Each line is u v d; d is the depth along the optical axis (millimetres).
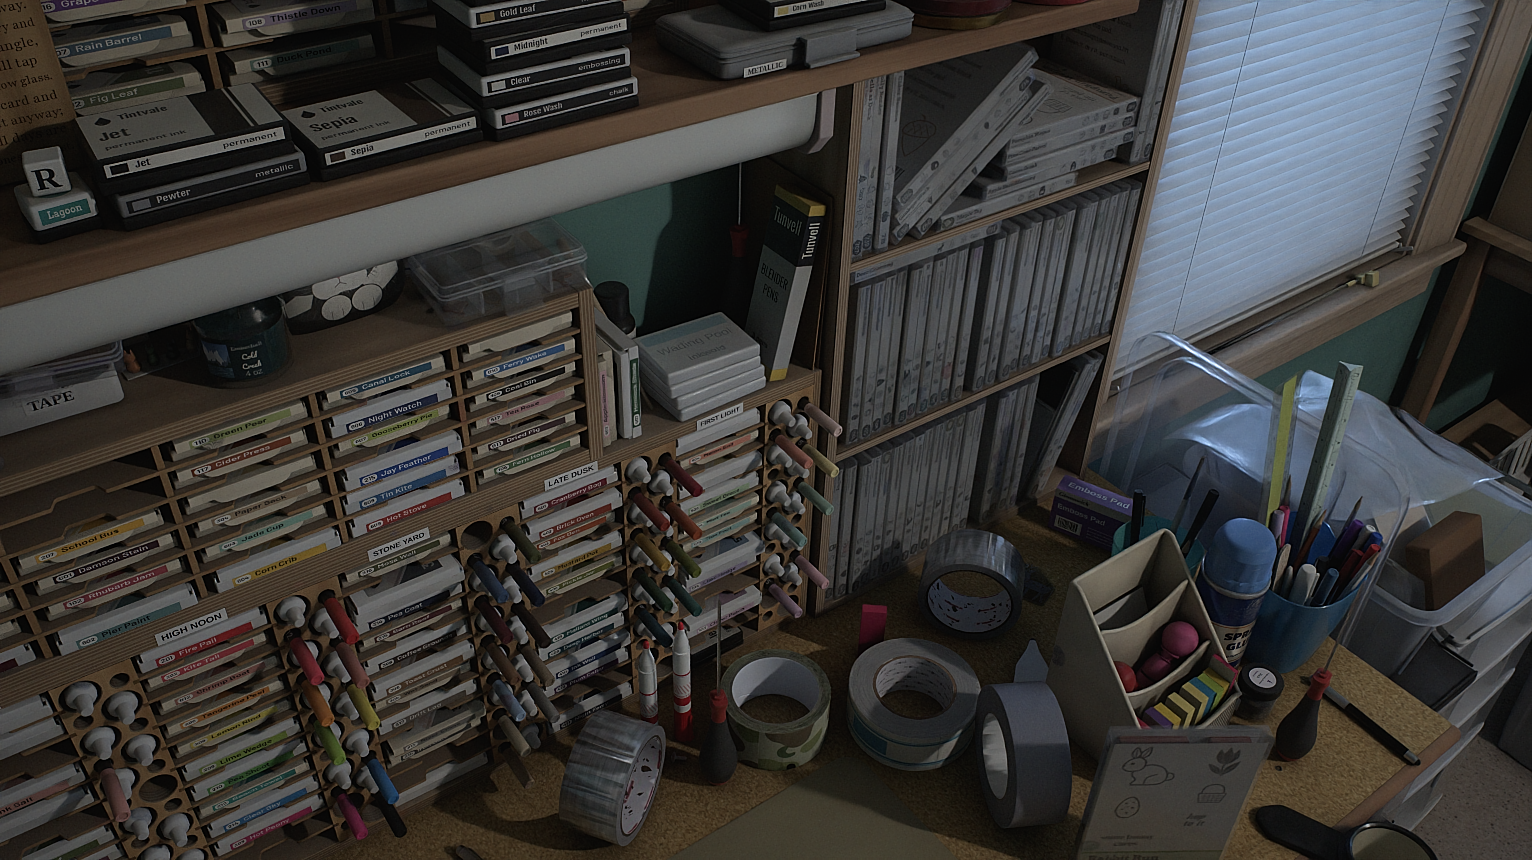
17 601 815
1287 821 1154
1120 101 1228
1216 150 1676
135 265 628
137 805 945
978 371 1306
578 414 1034
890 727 1180
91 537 810
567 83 733
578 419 1033
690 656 1268
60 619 835
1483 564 1535
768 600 1323
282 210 661
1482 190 2239
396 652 1034
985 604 1361
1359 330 2222
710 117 799
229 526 881
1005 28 919
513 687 1141
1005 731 1099
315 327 891
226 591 896
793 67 830
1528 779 2139
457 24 701
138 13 686
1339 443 1251
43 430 794
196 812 993
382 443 924
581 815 1072
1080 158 1229
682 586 1212
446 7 708
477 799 1158
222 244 650
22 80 647
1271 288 1981
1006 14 918
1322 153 1844
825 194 1072
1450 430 2727
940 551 1313
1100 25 1251
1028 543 1466
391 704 1067
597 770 1067
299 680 977
